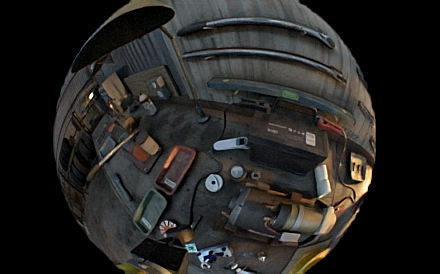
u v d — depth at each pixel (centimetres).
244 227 22.6
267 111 32.6
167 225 33.2
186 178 46.0
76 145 173.1
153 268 5.7
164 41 39.9
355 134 22.9
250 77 38.4
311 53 18.9
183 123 64.6
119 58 74.9
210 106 64.1
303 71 25.6
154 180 44.4
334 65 15.4
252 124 32.3
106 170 59.8
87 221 99.5
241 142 44.8
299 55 22.3
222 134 50.2
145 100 66.1
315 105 27.4
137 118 82.7
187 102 70.4
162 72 56.8
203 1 17.4
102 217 119.6
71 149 123.8
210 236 31.3
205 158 49.4
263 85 35.4
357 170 21.2
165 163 48.0
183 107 73.3
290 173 37.3
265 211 21.4
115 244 83.3
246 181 40.3
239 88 38.8
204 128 58.9
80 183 138.6
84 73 131.1
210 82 42.6
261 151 35.4
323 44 12.9
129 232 105.8
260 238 26.0
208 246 29.0
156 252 10.4
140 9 5.1
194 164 48.9
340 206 19.9
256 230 21.1
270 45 25.0
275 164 37.7
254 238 26.6
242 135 51.7
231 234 30.5
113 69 96.0
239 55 33.0
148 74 62.7
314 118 25.6
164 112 75.9
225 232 31.3
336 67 15.2
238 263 22.7
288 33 18.3
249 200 24.0
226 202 37.6
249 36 25.6
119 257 59.7
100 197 149.6
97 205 137.6
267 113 33.3
